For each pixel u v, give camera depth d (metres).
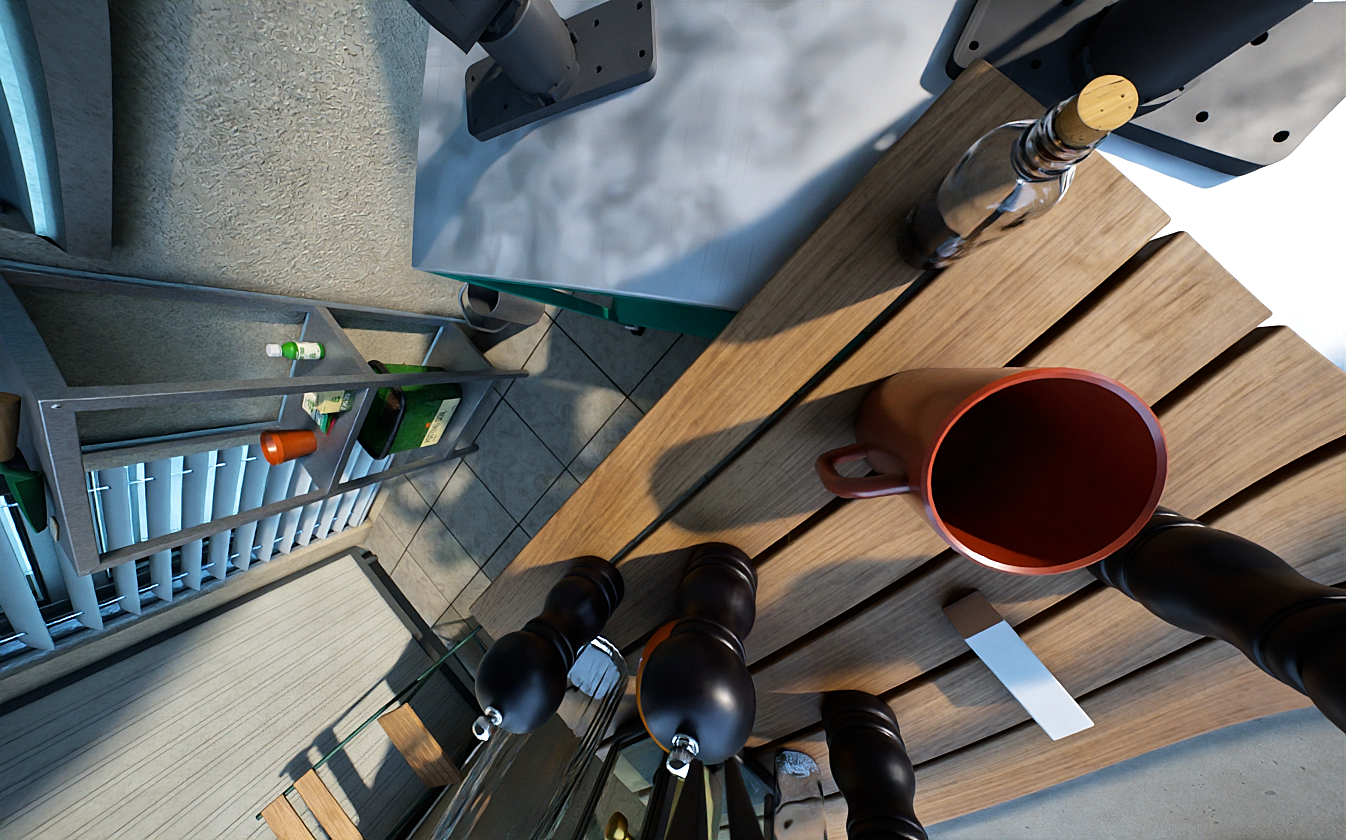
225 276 0.535
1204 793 0.178
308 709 1.111
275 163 0.485
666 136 0.236
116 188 0.372
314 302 0.682
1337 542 0.128
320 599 1.374
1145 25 0.121
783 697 0.235
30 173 0.324
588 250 0.270
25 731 0.730
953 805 0.208
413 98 0.564
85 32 0.282
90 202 0.346
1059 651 0.174
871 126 0.197
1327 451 0.126
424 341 1.036
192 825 0.782
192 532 0.557
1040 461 0.130
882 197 0.168
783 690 0.234
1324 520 0.128
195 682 0.955
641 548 0.252
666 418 0.228
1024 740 0.187
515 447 1.227
